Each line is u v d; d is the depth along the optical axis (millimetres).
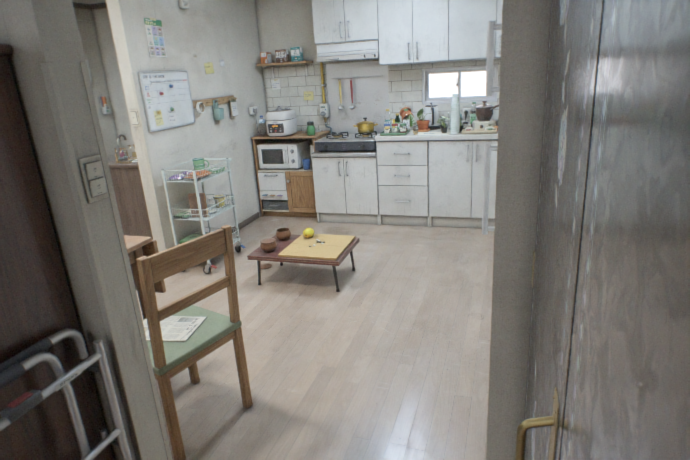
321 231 4592
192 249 1812
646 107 227
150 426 1582
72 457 1416
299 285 3461
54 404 1351
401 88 4741
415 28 4233
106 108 5716
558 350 526
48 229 1311
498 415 1195
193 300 1865
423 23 4201
